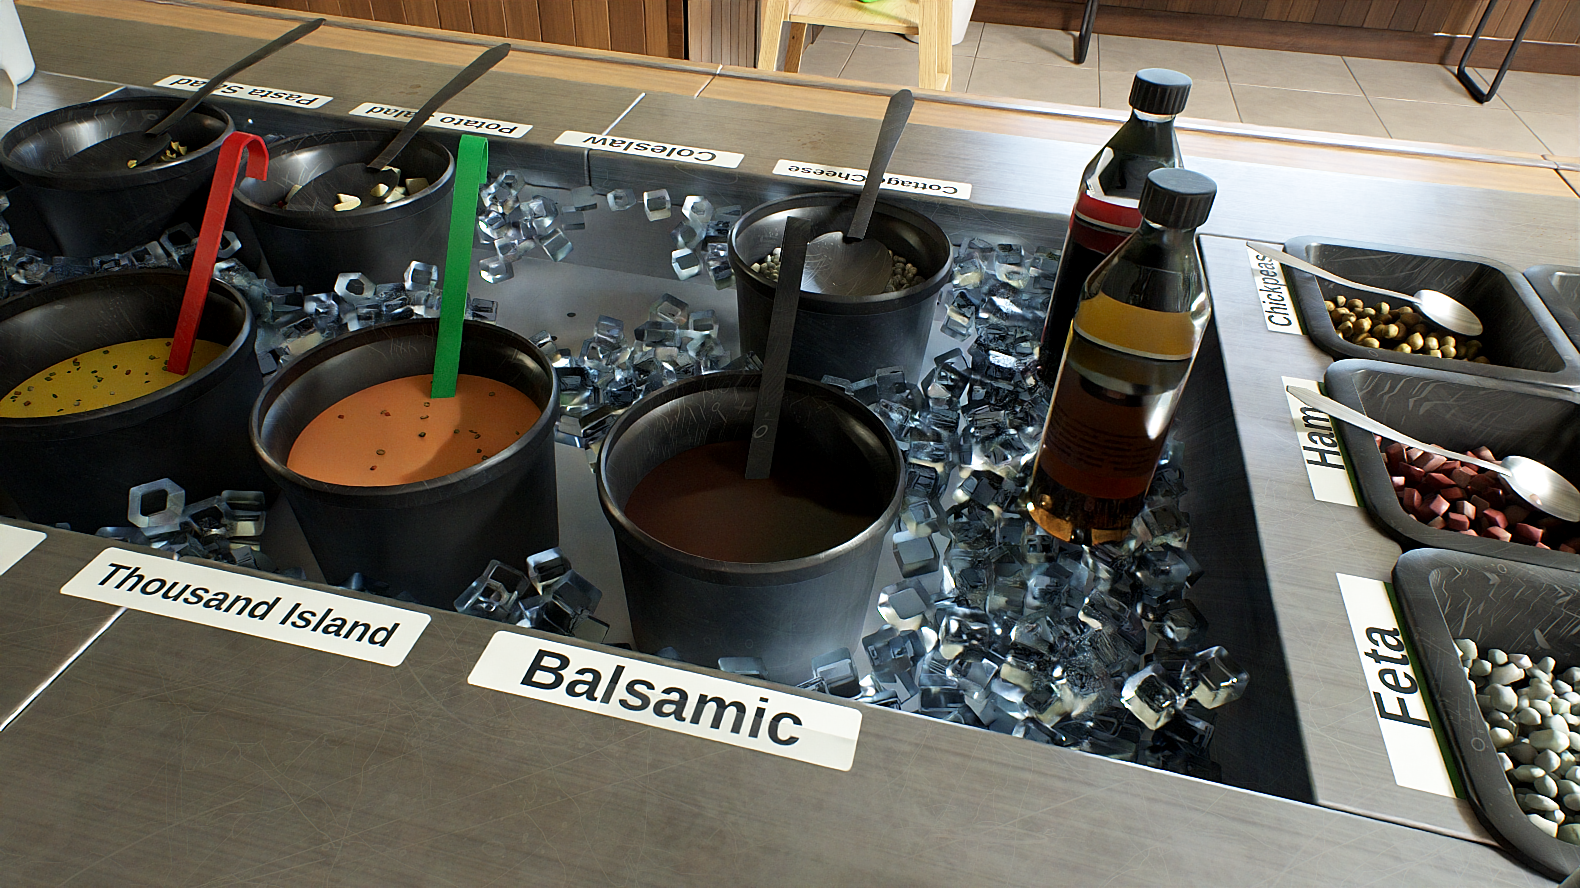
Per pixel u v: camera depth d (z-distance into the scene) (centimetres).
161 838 37.1
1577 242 79.3
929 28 230.4
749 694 42.8
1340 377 62.4
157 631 44.5
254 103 92.6
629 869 36.6
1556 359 65.2
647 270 93.1
